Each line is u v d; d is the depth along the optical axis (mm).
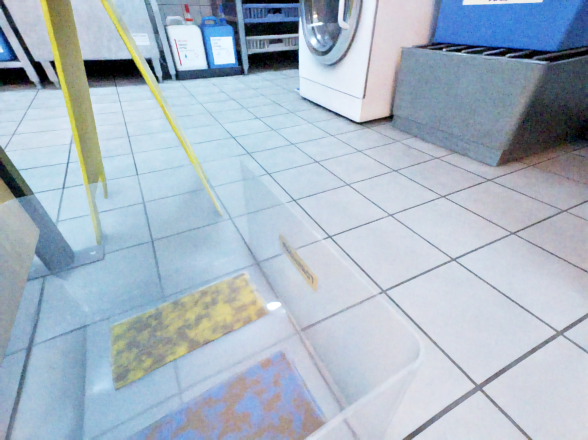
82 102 667
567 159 1055
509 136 952
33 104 1637
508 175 975
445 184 938
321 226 770
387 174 1000
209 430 402
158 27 1981
